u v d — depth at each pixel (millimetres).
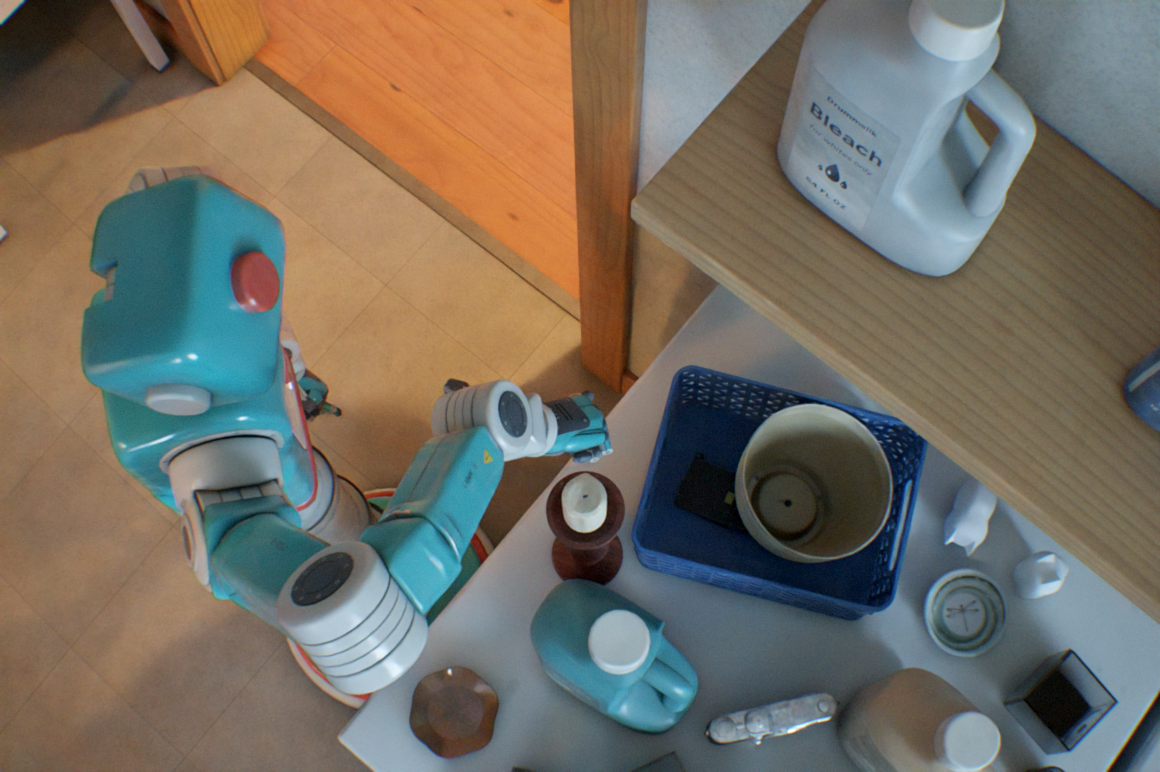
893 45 805
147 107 2736
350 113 2721
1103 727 1396
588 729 1408
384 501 2330
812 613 1441
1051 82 989
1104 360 974
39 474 2505
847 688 1416
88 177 2691
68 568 2451
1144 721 1467
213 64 2671
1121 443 955
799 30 1058
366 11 2794
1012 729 1399
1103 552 932
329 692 2304
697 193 1016
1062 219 1008
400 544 917
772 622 1438
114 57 2776
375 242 2636
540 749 1402
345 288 2608
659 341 2189
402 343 2574
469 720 1410
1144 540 934
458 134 2702
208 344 911
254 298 942
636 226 1851
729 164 1023
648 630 1171
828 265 998
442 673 1416
